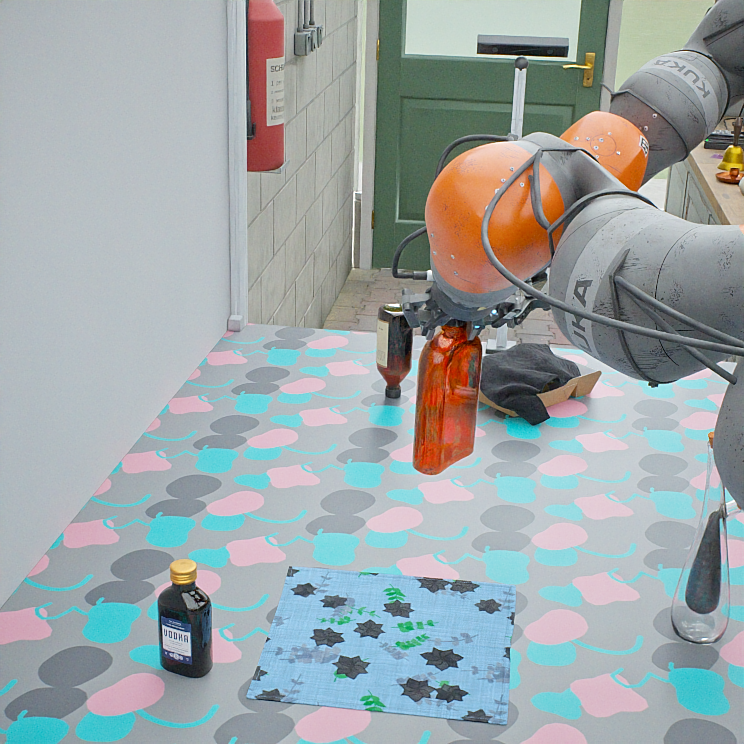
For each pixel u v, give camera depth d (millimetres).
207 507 1873
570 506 1911
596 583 1701
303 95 4458
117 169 1884
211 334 2488
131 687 1452
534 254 1142
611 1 5527
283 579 1686
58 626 1565
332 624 1585
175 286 2223
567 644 1561
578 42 5628
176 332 2253
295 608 1618
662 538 1825
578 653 1543
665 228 986
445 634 1572
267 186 3941
